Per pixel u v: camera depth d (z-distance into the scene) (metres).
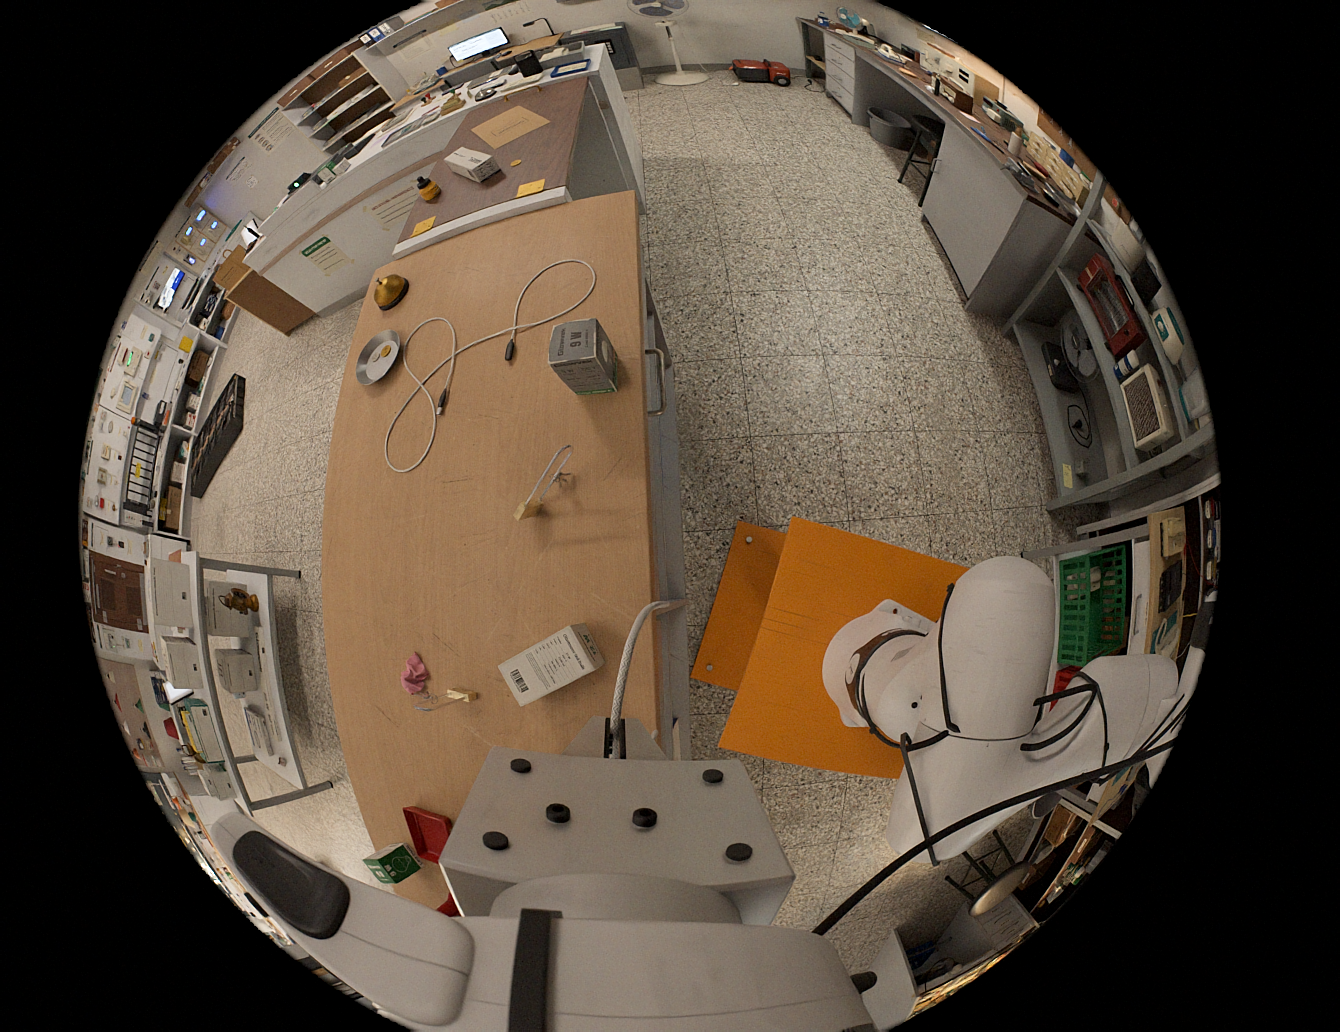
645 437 0.665
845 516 1.439
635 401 0.671
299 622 1.768
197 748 0.758
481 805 0.093
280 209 0.996
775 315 1.576
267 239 1.141
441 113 0.934
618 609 0.632
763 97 1.825
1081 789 0.779
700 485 1.533
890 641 0.444
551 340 0.579
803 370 1.530
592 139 1.214
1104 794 0.354
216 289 2.147
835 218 1.601
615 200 0.745
